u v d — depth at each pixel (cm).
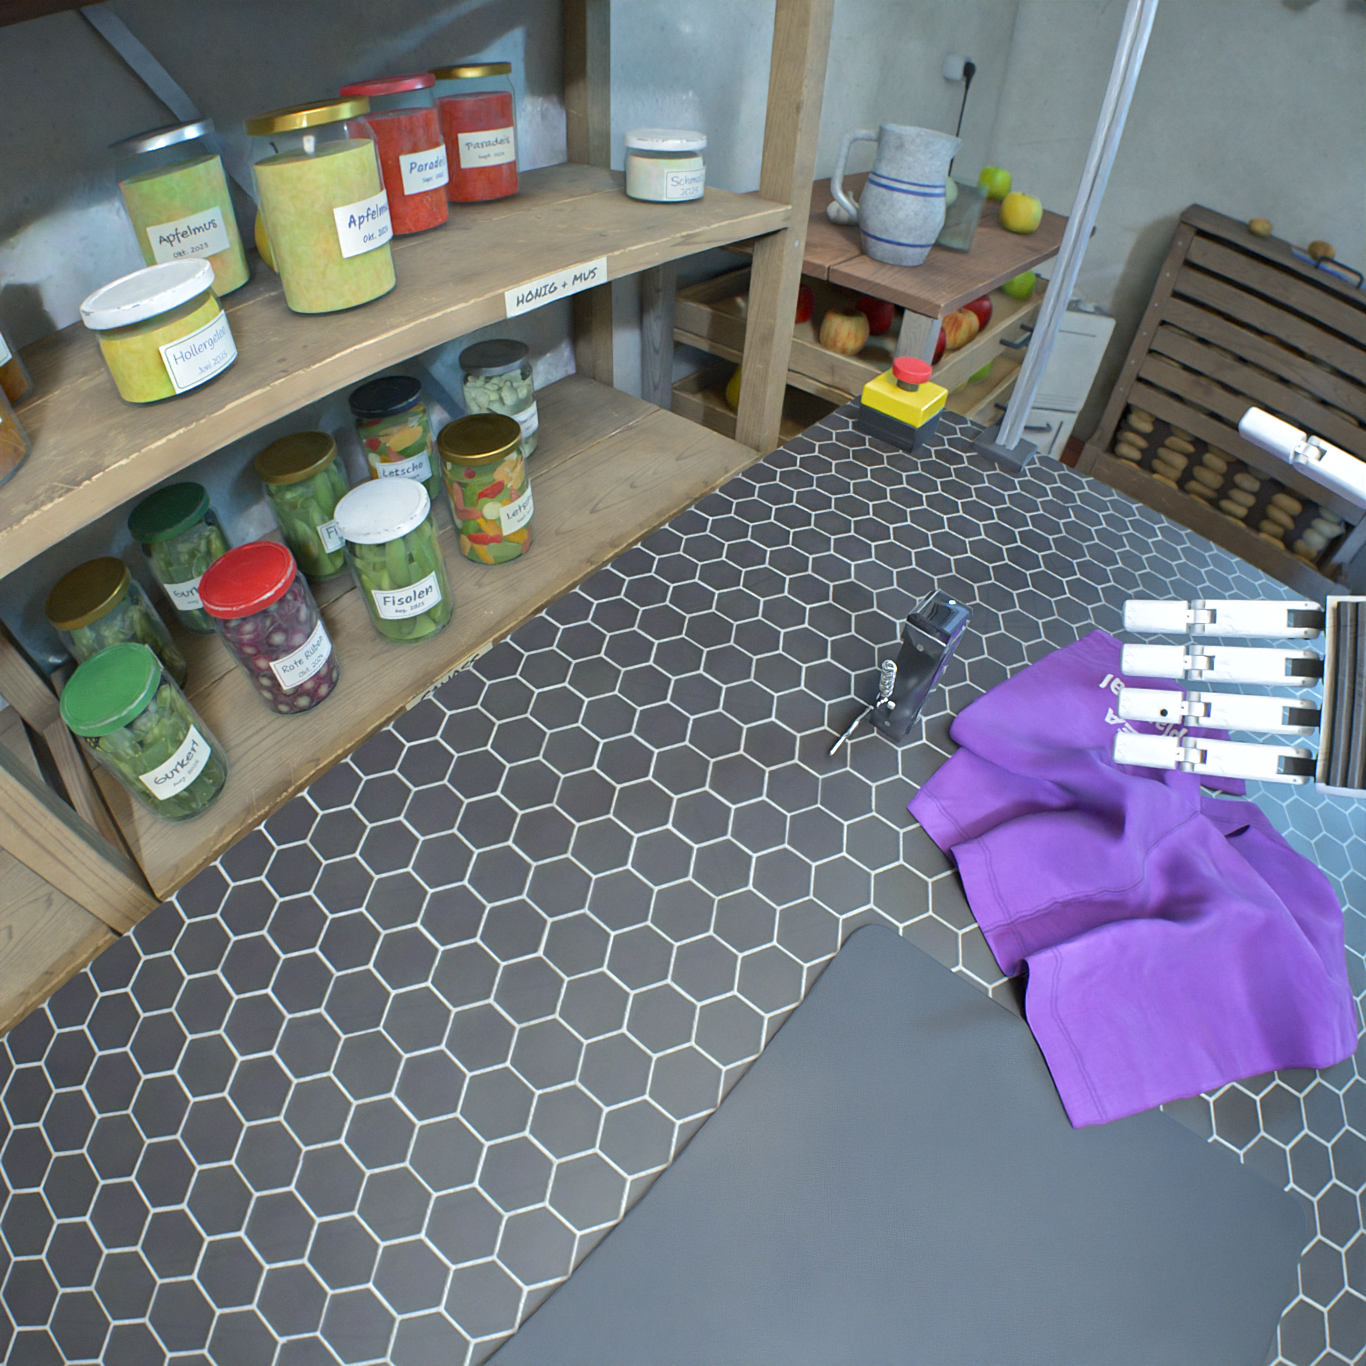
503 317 48.2
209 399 36.3
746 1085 31.4
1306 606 22.8
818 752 45.1
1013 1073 31.5
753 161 109.4
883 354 105.7
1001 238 102.8
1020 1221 26.6
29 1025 29.4
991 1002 34.1
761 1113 30.5
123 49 38.3
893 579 56.5
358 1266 24.7
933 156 73.2
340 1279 24.2
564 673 48.7
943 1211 27.2
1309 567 141.4
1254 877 35.8
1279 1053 30.4
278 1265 24.2
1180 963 34.6
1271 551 146.6
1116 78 41.9
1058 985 33.6
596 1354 23.0
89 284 48.5
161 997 31.9
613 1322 24.0
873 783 43.7
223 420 35.8
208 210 42.4
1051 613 54.9
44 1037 29.1
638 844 40.4
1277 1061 30.4
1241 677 24.7
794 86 57.8
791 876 39.4
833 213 95.8
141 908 47.1
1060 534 62.2
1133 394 164.2
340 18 51.0
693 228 58.5
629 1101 31.0
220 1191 26.0
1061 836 38.0
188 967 33.3
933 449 70.6
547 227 57.9
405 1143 28.8
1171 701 26.9
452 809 41.3
